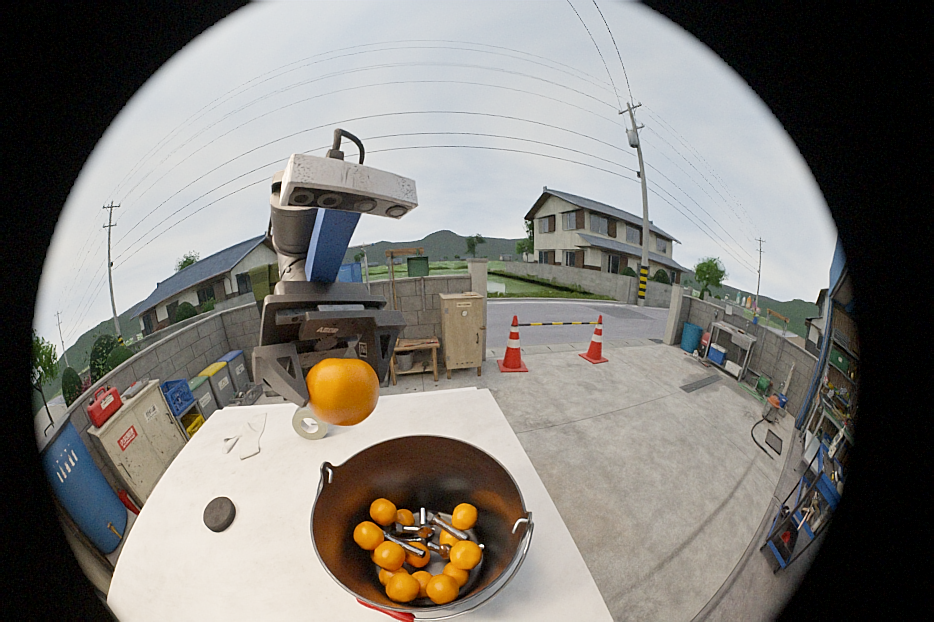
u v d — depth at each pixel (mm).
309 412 726
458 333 2713
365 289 201
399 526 421
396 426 852
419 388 2781
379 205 132
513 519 335
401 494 502
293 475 614
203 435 717
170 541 248
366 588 263
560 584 327
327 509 342
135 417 761
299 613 254
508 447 733
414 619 219
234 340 2717
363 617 280
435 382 2898
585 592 293
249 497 504
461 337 2738
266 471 611
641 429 1822
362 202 122
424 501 522
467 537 391
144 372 1116
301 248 161
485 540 433
